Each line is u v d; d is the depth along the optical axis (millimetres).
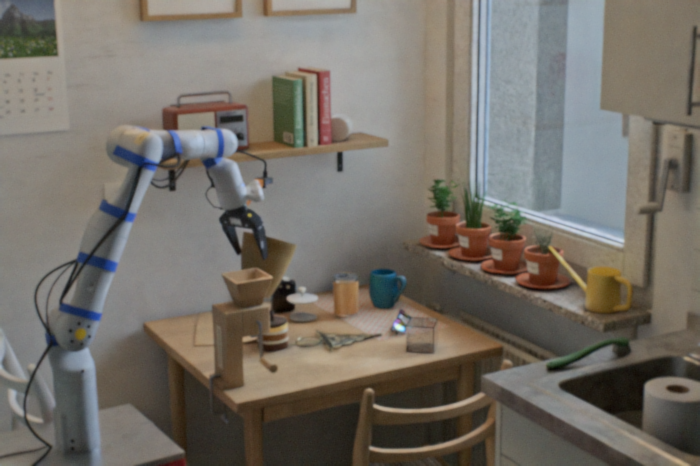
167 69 3152
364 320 3250
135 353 3291
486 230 3257
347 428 3725
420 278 3741
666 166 2608
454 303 3599
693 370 2460
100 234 2392
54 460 2438
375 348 3022
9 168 2995
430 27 3516
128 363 3287
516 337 3228
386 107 3533
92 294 2398
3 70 2930
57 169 3060
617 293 2785
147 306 3277
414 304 3397
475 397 2598
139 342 3290
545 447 2289
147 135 2403
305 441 3654
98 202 3137
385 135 3553
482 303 3457
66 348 2394
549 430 2203
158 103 3161
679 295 2702
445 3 3425
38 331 3132
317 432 3670
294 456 3645
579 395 2385
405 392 3812
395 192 3618
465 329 3167
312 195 3469
